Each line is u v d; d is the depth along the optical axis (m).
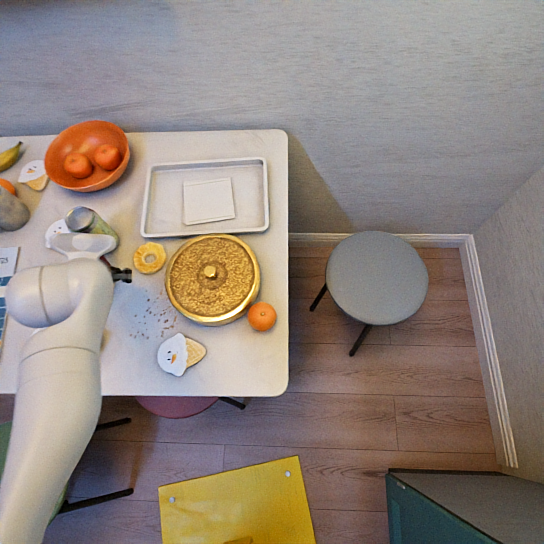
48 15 0.690
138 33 0.723
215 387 0.693
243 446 1.320
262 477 1.268
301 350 1.443
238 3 0.664
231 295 0.714
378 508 1.228
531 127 0.928
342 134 0.973
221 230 0.795
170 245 0.815
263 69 0.793
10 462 0.265
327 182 1.179
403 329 1.456
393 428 1.321
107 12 0.684
